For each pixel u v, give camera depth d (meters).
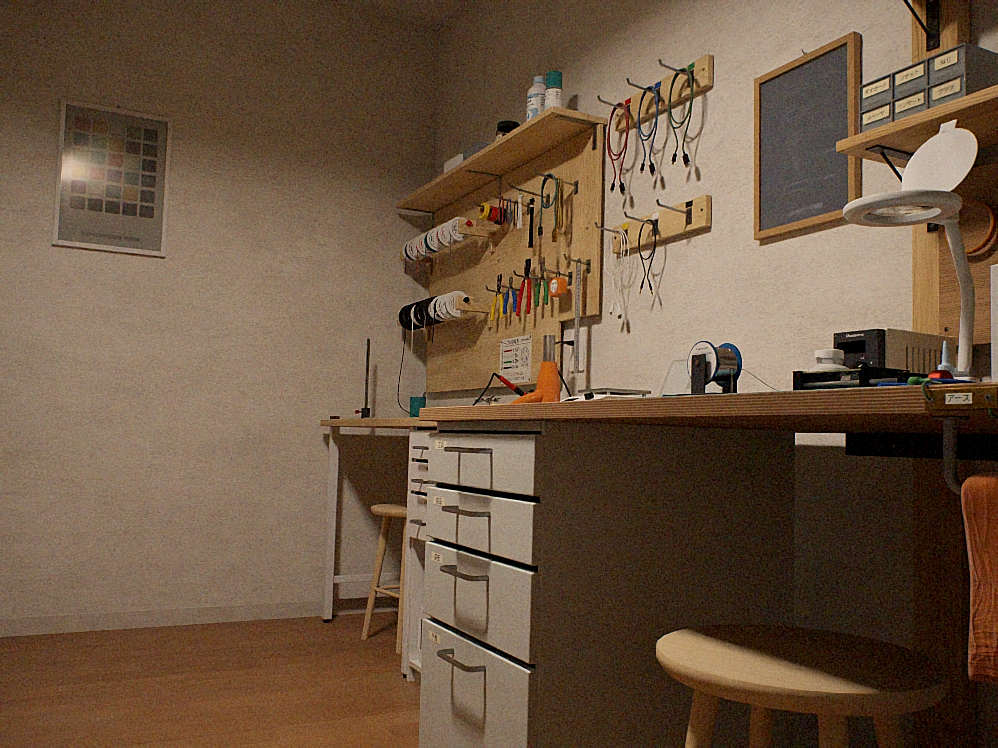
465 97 3.389
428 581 1.602
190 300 3.174
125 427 3.055
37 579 2.911
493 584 1.376
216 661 2.633
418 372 3.564
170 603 3.094
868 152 1.474
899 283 1.610
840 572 1.690
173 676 2.460
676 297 2.180
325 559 3.241
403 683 2.458
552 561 1.289
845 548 1.683
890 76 1.427
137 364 3.082
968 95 1.268
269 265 3.309
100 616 2.989
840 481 1.702
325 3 3.458
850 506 1.678
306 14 3.421
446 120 3.543
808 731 1.737
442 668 1.526
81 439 2.990
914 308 1.533
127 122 3.094
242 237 3.269
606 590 1.330
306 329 3.362
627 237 2.344
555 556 1.292
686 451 1.412
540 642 1.274
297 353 3.342
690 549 1.406
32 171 2.961
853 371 0.975
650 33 2.340
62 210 2.989
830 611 1.706
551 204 2.505
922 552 1.492
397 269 3.543
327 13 3.460
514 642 1.306
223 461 3.199
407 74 3.604
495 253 3.016
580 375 2.549
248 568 3.222
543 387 2.432
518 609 1.301
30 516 2.910
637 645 1.351
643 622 1.358
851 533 1.672
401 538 3.497
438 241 3.117
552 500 1.294
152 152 3.128
